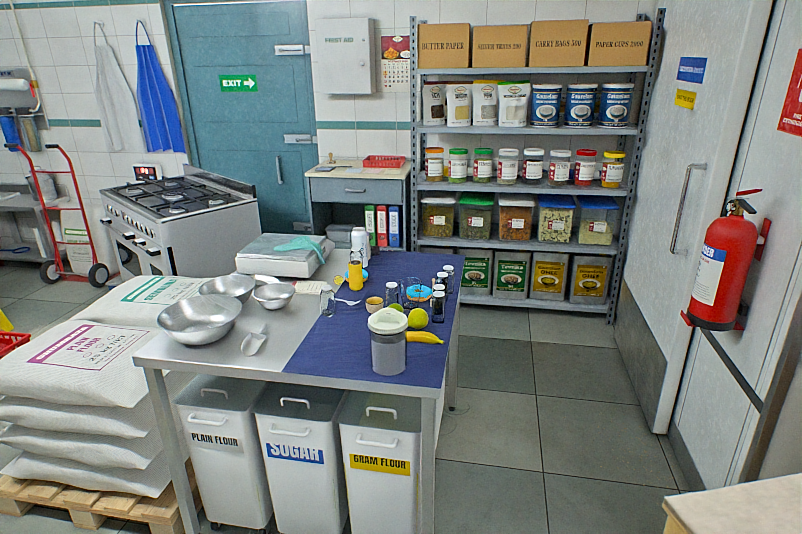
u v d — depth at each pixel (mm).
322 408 2038
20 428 1932
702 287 1717
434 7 3229
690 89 2160
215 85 3774
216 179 3341
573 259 3317
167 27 3654
